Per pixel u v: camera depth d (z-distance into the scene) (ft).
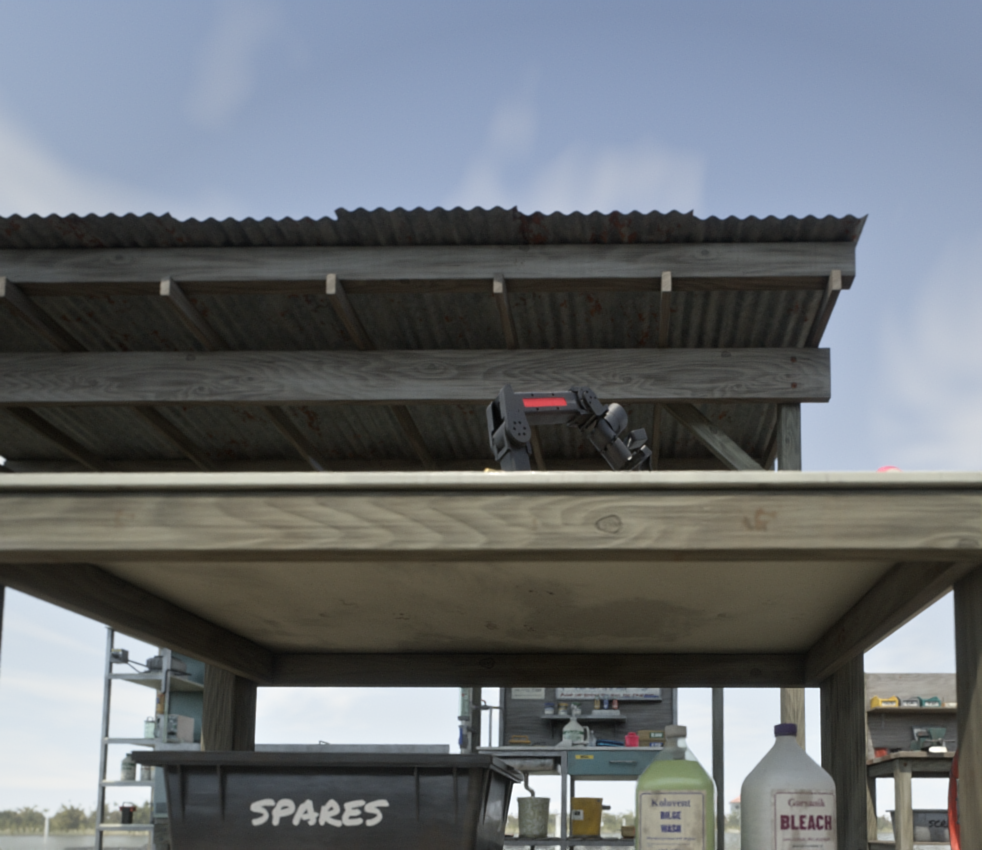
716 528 2.541
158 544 2.570
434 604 3.936
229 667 4.497
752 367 8.113
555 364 8.154
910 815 12.620
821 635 4.541
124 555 2.613
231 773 3.195
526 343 8.985
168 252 7.508
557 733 14.526
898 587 3.240
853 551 2.542
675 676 4.989
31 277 7.512
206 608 4.029
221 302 8.290
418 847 3.245
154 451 11.432
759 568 3.361
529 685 5.026
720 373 8.114
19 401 8.235
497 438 3.990
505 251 7.447
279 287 7.566
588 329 8.734
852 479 2.522
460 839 3.254
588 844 12.439
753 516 2.541
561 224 7.274
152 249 7.513
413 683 5.018
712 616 4.138
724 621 4.239
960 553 2.556
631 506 2.551
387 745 12.301
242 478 2.559
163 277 7.390
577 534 2.547
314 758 3.131
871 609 3.600
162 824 12.346
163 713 12.781
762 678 4.978
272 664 5.022
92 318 8.563
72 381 8.234
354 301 8.271
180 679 13.241
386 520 2.563
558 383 8.136
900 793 12.651
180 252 7.505
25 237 7.419
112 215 7.204
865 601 3.692
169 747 12.361
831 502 2.541
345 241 7.450
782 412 8.208
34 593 3.052
